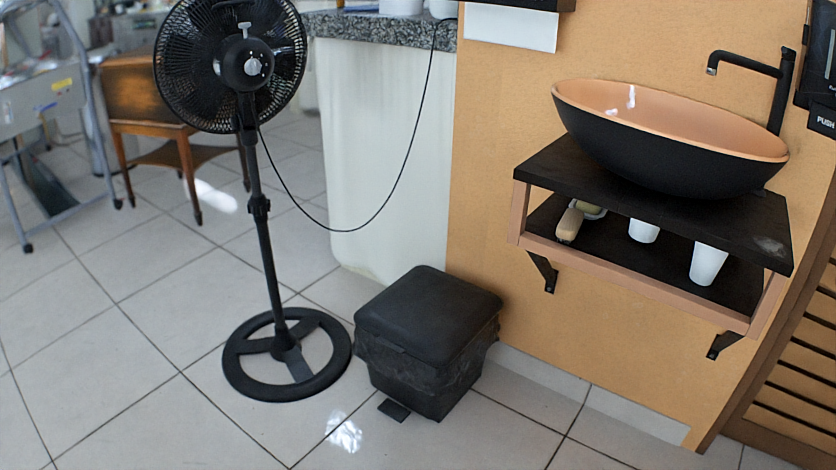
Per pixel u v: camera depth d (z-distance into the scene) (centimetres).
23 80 161.1
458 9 104.9
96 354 140.0
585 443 120.1
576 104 68.6
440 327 114.6
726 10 69.0
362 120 146.1
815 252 75.7
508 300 133.1
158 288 172.2
